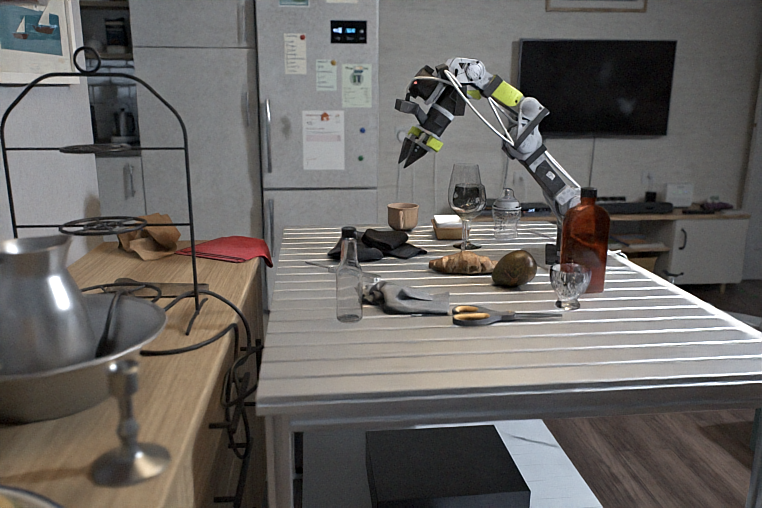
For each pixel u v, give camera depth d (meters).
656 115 3.988
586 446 2.271
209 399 1.005
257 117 3.320
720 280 3.888
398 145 3.998
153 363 1.005
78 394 0.826
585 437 2.329
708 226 3.795
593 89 3.914
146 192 3.363
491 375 0.937
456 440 1.681
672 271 3.846
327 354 1.008
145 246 1.651
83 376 0.810
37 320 0.824
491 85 1.405
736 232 3.820
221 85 3.266
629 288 1.348
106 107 3.778
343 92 3.246
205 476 0.962
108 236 3.401
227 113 3.302
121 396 0.699
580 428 2.391
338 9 3.149
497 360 0.989
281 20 3.138
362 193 3.380
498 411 0.933
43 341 0.830
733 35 4.014
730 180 4.246
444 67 1.374
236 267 1.538
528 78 3.864
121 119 3.539
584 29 3.926
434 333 1.096
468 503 1.461
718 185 4.247
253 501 1.558
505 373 0.944
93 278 1.444
